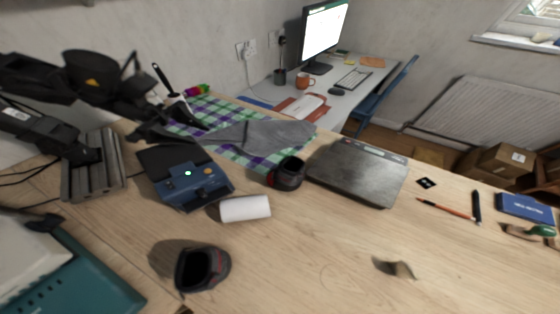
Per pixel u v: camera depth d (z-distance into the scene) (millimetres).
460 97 1425
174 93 613
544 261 416
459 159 1735
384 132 1971
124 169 537
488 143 1602
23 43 433
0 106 352
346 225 454
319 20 996
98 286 327
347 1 1102
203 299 354
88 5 459
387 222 462
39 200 471
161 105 359
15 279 290
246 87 1124
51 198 475
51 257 314
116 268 382
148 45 622
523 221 475
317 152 607
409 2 1191
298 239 430
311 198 498
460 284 382
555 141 1419
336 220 461
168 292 360
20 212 331
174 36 665
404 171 510
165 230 433
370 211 480
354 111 1485
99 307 309
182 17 650
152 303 348
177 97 613
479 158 1488
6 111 356
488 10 1068
